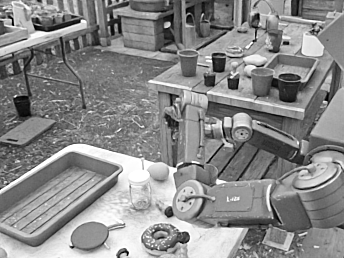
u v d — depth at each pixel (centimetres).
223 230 115.9
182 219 88.0
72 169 139.9
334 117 85.5
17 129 308.8
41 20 285.8
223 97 185.1
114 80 409.4
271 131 129.1
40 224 115.0
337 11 322.3
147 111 349.7
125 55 480.2
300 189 71.3
